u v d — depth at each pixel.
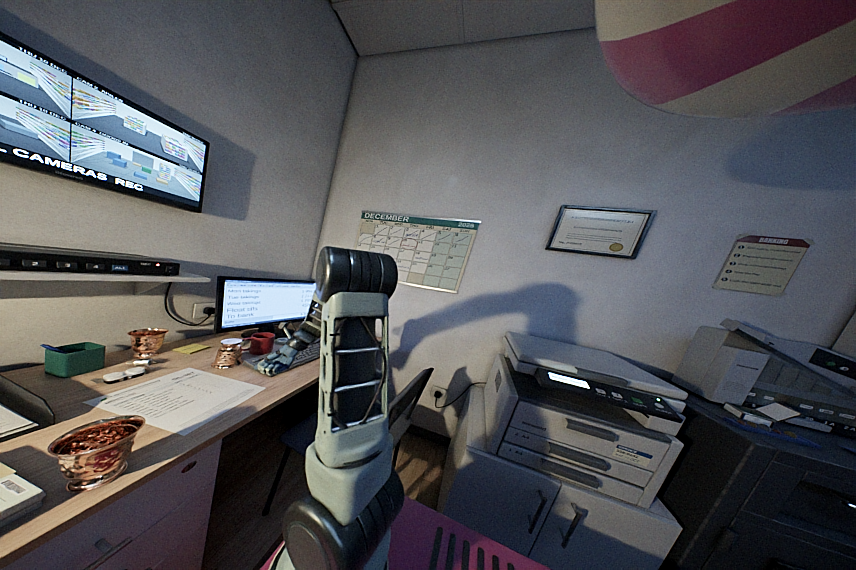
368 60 1.255
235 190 0.915
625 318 1.003
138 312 0.761
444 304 1.236
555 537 0.680
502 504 0.719
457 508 0.765
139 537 0.411
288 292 1.102
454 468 0.830
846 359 0.678
